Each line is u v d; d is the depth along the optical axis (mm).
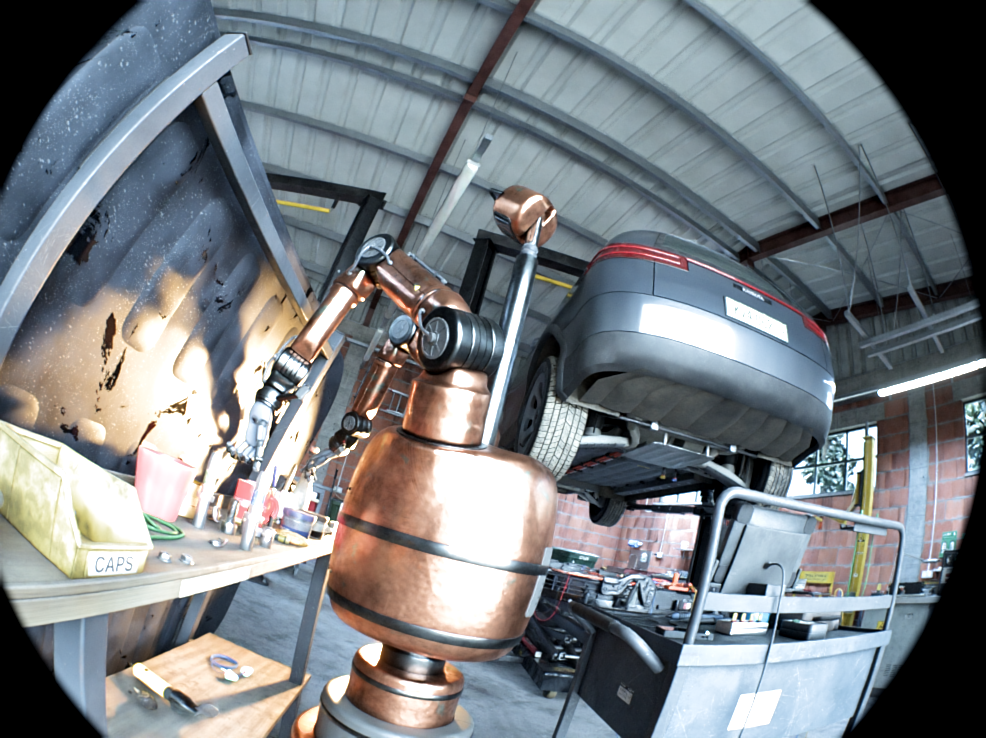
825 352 2253
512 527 696
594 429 2701
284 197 6381
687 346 2082
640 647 692
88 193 321
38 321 361
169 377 713
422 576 652
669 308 2110
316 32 3506
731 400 2160
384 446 756
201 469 965
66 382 450
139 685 634
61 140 270
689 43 2765
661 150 4354
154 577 298
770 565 761
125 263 487
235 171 558
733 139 3626
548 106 4220
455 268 7320
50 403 426
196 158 516
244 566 521
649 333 2103
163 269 573
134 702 557
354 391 8093
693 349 2080
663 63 3124
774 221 4596
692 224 5198
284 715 1025
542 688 2346
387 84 4342
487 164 5269
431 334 735
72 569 205
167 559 379
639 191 4902
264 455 1253
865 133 2559
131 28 260
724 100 3227
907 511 3527
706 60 2863
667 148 4282
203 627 1293
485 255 4820
